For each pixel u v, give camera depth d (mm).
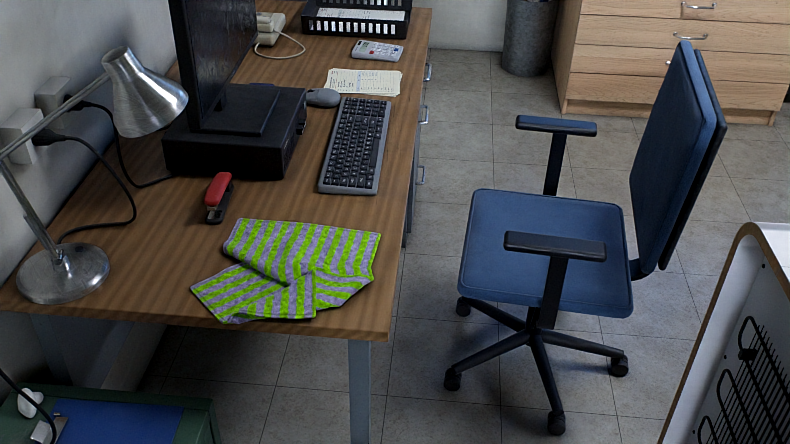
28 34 1481
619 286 1863
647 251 1729
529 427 2070
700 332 1178
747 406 1059
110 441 1359
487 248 1965
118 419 1399
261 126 1714
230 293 1402
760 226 994
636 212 1895
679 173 1595
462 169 3131
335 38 2379
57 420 1385
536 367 2249
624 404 2140
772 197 2994
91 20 1735
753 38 3202
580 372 2235
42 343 1491
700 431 1223
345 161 1749
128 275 1446
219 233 1556
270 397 2143
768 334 1037
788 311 985
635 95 3416
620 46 3284
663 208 1657
